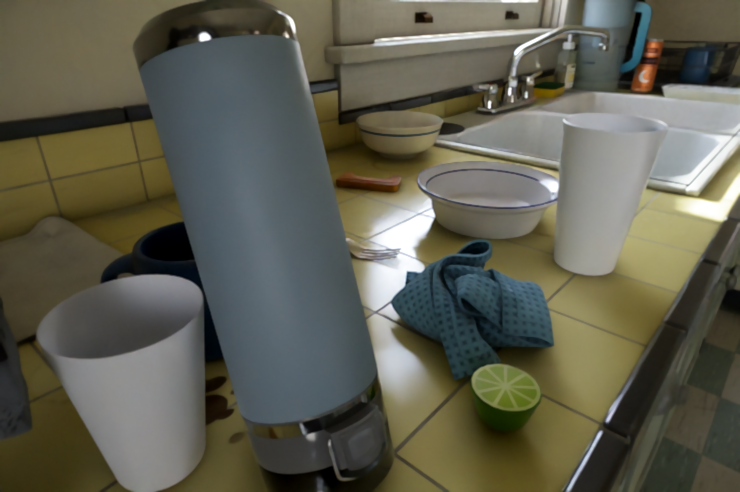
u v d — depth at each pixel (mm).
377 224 612
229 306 233
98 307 274
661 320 424
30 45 551
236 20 213
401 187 740
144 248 368
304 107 237
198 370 260
